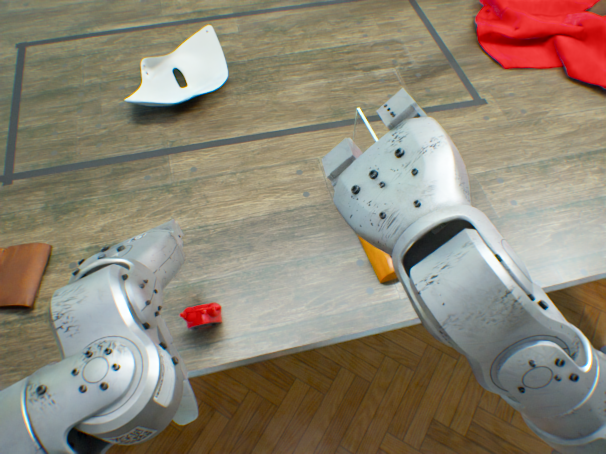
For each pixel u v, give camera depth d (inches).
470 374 49.90
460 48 32.18
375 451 45.75
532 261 23.27
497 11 33.26
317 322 21.41
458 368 50.23
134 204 24.77
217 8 34.25
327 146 27.15
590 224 24.51
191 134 27.50
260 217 24.44
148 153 26.67
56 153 26.59
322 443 46.08
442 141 11.44
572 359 10.01
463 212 10.04
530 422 11.94
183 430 46.51
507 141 27.58
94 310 10.53
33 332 20.94
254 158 26.58
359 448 45.88
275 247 23.49
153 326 11.47
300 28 33.09
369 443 46.13
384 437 46.45
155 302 11.78
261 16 33.79
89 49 31.58
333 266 22.96
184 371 14.19
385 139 12.51
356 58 31.41
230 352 20.61
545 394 9.96
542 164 26.67
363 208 11.85
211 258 23.10
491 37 32.07
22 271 21.78
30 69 30.43
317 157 26.69
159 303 12.36
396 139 12.21
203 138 27.35
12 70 30.36
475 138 27.67
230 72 30.48
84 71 30.37
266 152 26.84
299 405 47.98
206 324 20.31
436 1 35.16
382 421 47.25
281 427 46.82
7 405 9.53
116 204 24.75
